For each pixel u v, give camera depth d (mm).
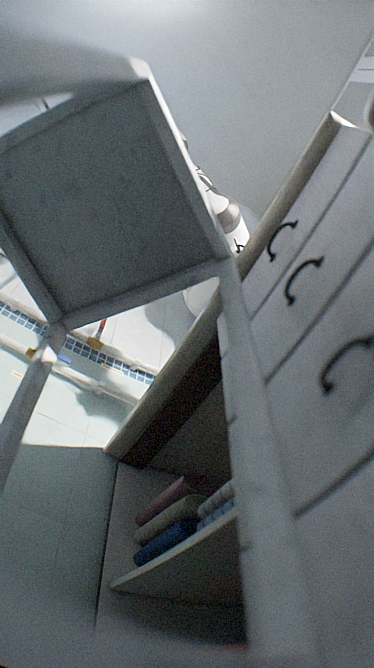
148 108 595
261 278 658
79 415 974
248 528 315
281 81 2149
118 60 363
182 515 592
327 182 604
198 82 2143
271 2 2028
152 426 829
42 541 566
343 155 595
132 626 426
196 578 478
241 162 2270
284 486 262
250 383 376
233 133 2224
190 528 556
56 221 669
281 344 487
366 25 2064
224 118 2200
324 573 200
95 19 2031
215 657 56
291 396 404
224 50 2098
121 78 345
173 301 1833
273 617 139
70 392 1035
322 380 346
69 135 630
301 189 697
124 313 1547
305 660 90
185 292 1568
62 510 670
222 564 455
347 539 211
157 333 1540
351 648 111
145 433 836
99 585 511
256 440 303
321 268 496
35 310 1205
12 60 132
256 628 192
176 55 2099
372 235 426
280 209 706
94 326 1374
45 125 597
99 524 680
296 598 150
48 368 588
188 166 621
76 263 692
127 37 2065
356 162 551
